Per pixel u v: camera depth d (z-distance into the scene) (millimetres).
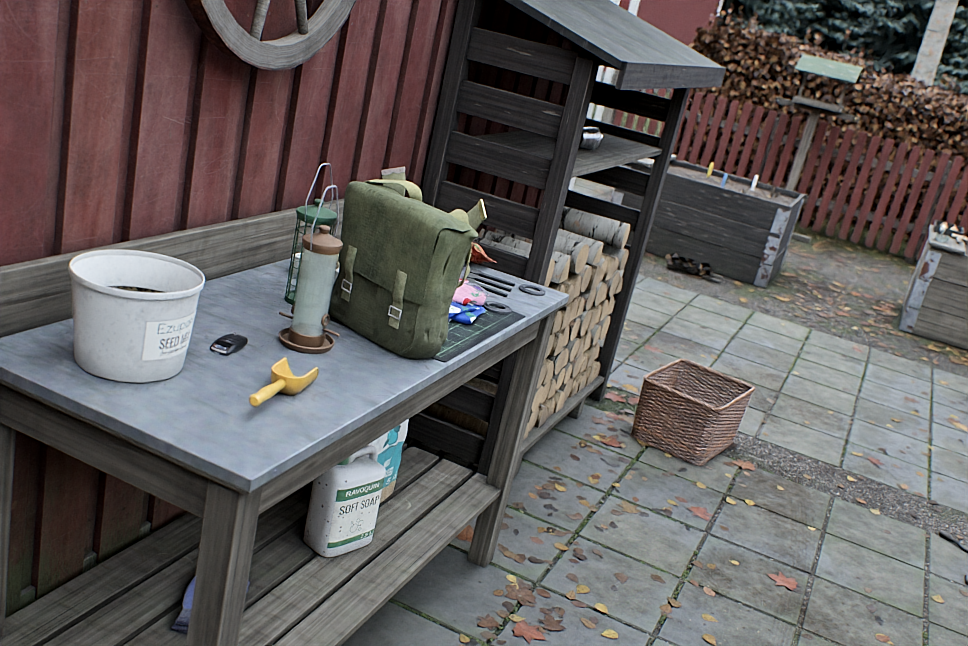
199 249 2102
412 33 2682
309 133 2386
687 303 6107
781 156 9140
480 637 2587
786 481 3921
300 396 1722
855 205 8976
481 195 2962
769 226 6787
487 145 2917
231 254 2213
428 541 2474
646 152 3732
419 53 2749
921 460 4446
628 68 2657
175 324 1625
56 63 1662
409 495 2668
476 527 2872
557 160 2820
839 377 5338
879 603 3182
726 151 10155
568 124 2782
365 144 2646
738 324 5898
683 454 3896
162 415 1553
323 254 1852
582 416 4101
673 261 6840
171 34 1854
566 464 3650
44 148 1672
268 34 2118
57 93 1684
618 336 4210
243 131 2178
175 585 2106
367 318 2021
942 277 6415
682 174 7379
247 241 2252
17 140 1617
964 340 6452
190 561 2195
